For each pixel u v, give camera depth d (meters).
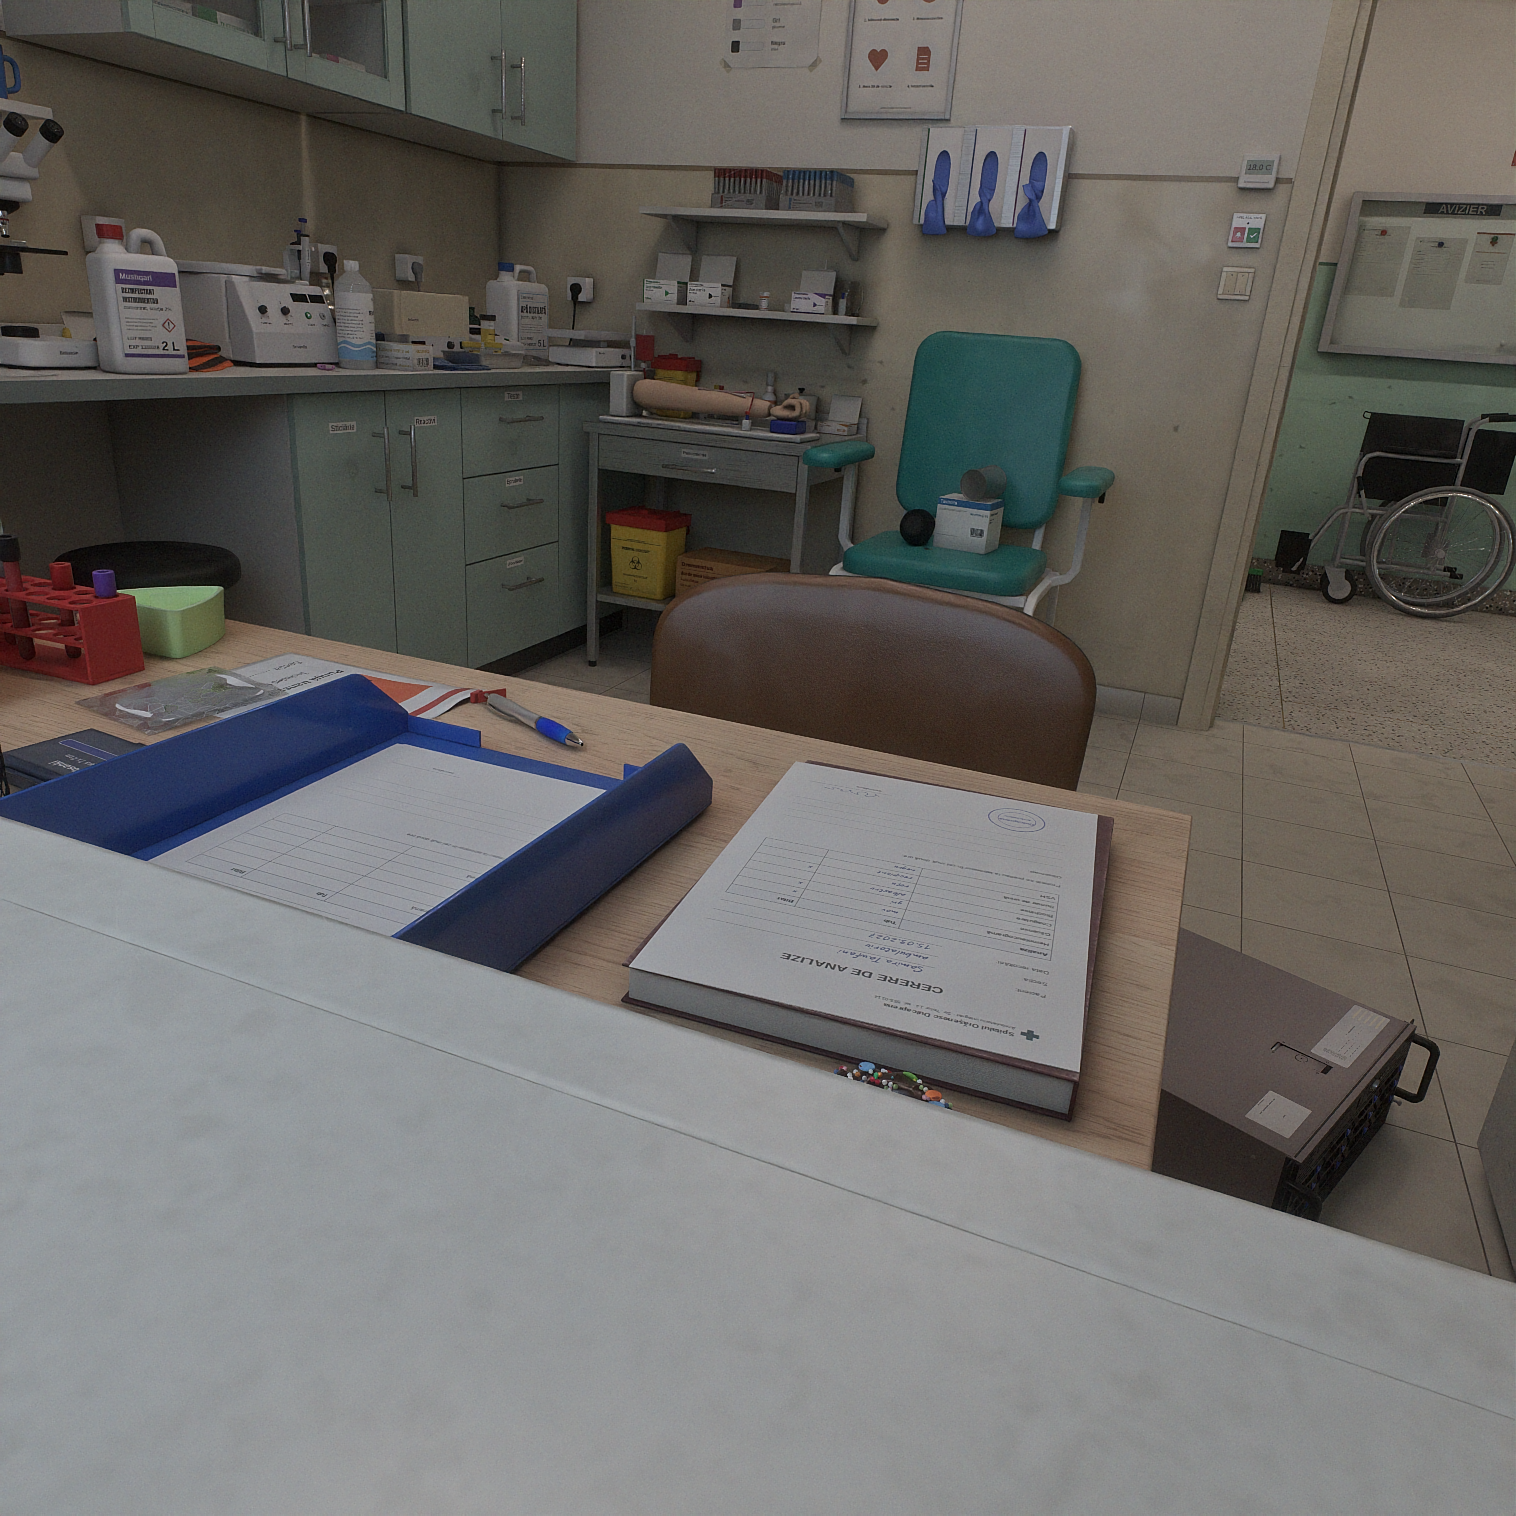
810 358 3.517
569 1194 0.147
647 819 0.672
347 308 2.556
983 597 2.909
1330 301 5.196
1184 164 2.975
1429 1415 0.125
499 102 3.137
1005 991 0.536
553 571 3.433
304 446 2.408
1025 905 0.619
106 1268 0.131
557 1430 0.116
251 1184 0.145
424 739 0.834
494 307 3.561
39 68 2.307
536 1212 0.144
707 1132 0.161
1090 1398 0.124
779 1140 0.160
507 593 3.227
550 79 3.328
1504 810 2.945
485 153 3.476
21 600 0.928
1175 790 2.921
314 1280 0.132
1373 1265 0.145
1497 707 3.859
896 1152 0.159
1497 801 3.004
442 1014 0.183
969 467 3.257
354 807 0.706
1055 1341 0.131
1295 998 1.676
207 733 0.671
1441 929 2.291
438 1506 0.108
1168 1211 0.152
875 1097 0.170
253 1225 0.139
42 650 0.980
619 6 3.409
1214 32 2.862
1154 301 3.101
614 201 3.603
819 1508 0.110
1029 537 3.429
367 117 2.938
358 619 2.671
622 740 0.880
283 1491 0.108
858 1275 0.138
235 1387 0.118
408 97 2.825
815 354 3.507
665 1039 0.180
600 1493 0.110
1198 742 3.296
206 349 2.306
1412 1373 0.130
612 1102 0.166
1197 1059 1.514
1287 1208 1.357
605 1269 0.136
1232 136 2.915
